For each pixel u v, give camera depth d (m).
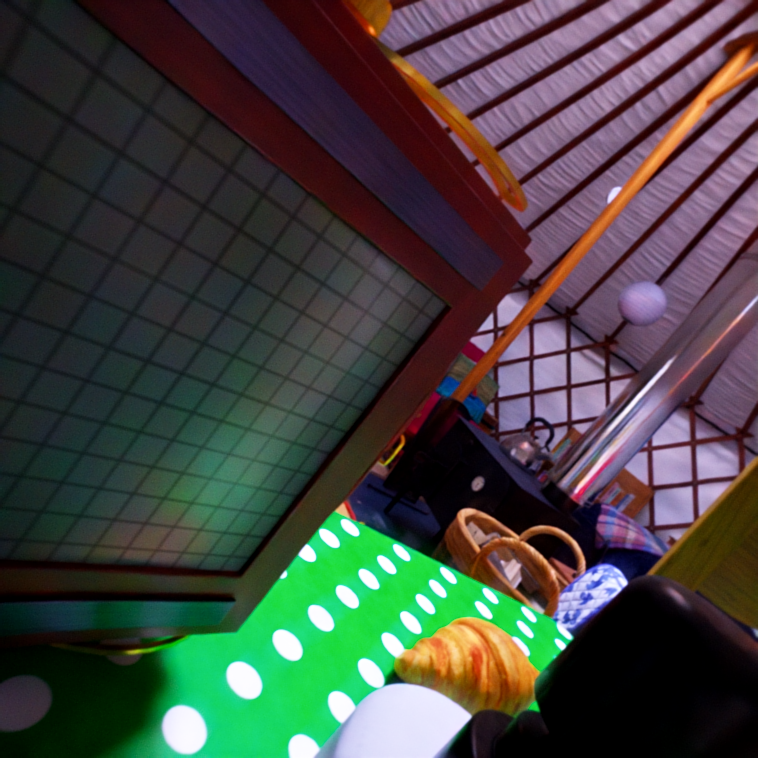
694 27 2.853
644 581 0.090
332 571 0.380
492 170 0.187
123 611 0.185
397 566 0.452
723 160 3.226
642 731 0.078
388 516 2.695
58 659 0.208
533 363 5.306
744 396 4.367
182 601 0.199
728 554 0.577
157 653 0.236
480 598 0.511
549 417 5.307
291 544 0.220
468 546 1.484
